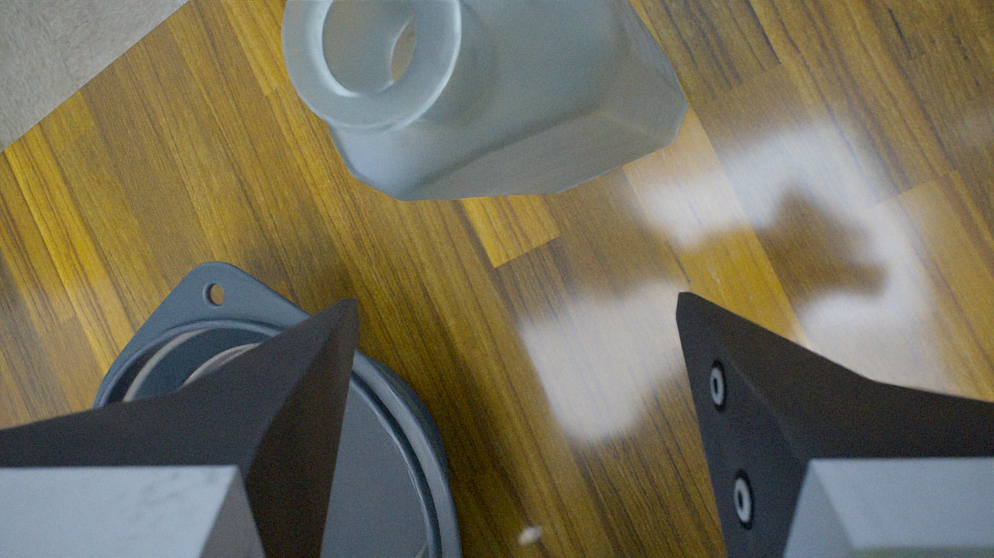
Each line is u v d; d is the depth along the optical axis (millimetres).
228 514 77
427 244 313
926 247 247
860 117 250
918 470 75
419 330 319
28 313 405
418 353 321
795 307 264
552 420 302
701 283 275
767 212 264
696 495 285
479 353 310
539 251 296
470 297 309
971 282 244
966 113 239
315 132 326
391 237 319
